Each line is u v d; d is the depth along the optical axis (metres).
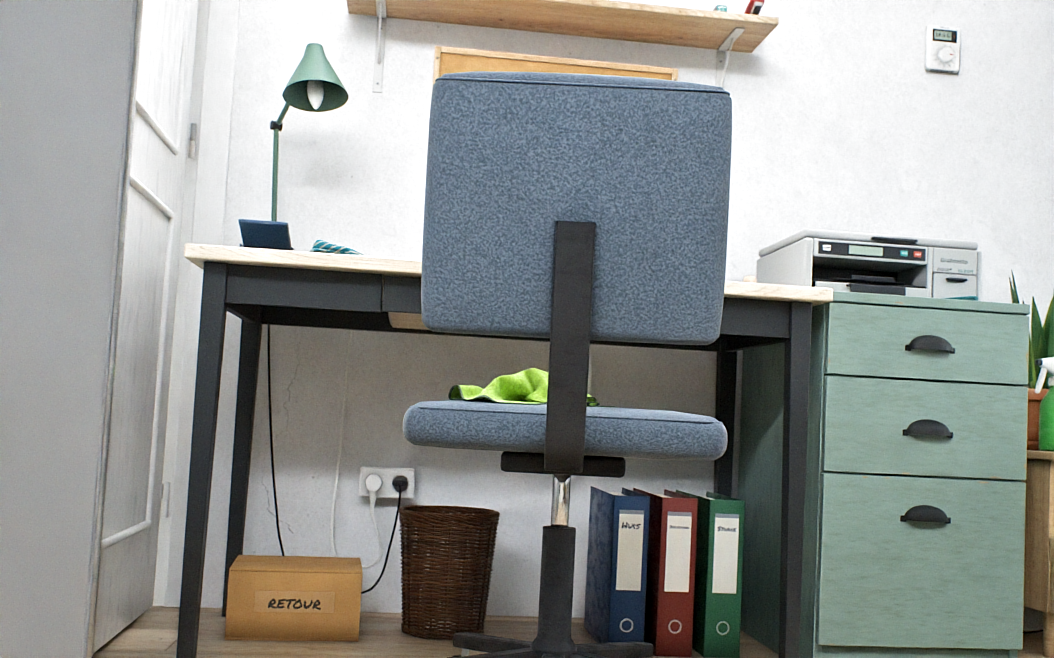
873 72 2.710
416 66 2.557
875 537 2.048
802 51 2.688
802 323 2.050
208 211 2.460
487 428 1.443
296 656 1.989
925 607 2.052
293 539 2.453
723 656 2.165
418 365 2.515
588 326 1.381
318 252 1.961
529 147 1.394
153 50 2.064
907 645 2.043
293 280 1.939
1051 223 2.749
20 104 0.884
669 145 1.392
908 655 2.067
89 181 0.958
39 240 0.907
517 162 1.395
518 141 1.394
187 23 2.323
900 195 2.699
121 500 2.027
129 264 1.980
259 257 1.893
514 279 1.401
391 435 2.497
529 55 2.579
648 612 2.230
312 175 2.509
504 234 1.399
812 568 2.067
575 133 1.393
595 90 1.394
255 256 1.893
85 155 0.953
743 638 2.380
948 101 2.732
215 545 2.430
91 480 0.969
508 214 1.398
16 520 0.891
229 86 2.483
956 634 2.057
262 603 2.109
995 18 2.763
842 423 2.053
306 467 2.467
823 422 2.059
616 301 1.401
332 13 2.538
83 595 0.963
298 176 2.505
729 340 2.480
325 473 2.472
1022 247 2.734
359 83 2.537
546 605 1.605
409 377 2.510
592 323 1.404
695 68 2.648
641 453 1.450
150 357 2.196
